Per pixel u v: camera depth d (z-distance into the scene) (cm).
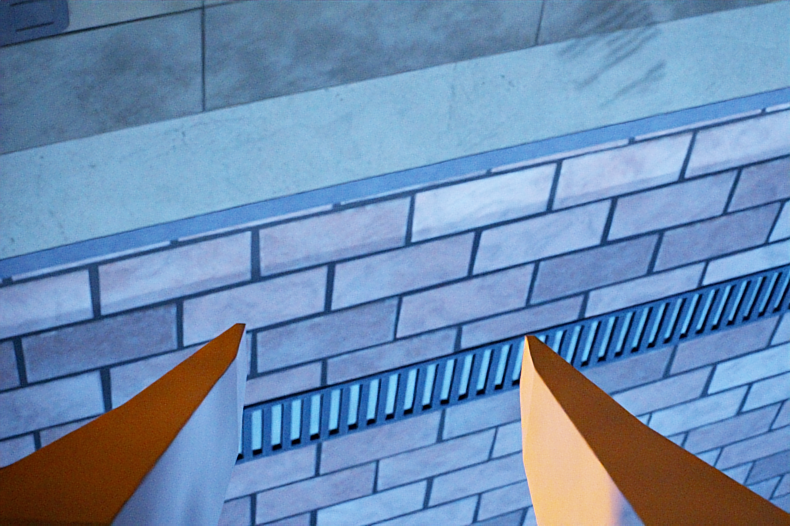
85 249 177.7
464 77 181.9
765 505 18.2
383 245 200.8
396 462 245.8
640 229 222.5
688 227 227.2
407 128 184.8
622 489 18.5
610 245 222.7
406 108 182.0
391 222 197.7
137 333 194.1
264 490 236.6
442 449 248.4
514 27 178.8
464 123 188.4
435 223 201.8
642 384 259.3
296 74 170.4
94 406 202.1
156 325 194.4
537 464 22.7
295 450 230.6
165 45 159.2
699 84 201.3
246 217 185.1
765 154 220.4
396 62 175.4
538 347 23.7
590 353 244.3
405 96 180.3
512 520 279.4
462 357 228.9
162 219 179.5
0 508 16.6
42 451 18.3
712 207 225.6
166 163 172.6
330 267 200.1
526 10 177.4
